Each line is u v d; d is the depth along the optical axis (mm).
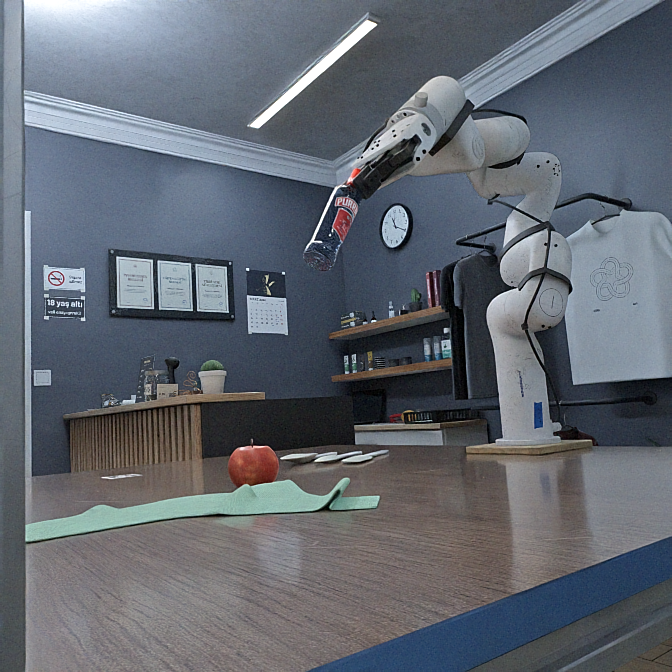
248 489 706
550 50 3007
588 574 359
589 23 2830
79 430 3017
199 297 3729
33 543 556
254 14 2720
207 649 270
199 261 3764
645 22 2659
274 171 4185
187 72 3136
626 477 732
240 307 3906
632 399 2506
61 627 313
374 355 4139
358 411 4140
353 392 4253
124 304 3454
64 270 3306
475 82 3358
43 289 3231
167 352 3581
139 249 3569
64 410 3208
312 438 2058
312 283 4266
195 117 3605
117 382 3389
